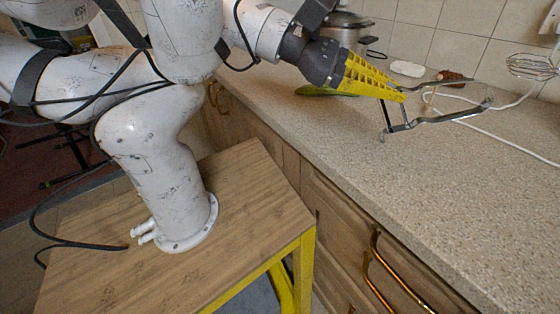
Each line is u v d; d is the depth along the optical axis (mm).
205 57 239
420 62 802
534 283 245
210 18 210
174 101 336
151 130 291
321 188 509
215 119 1136
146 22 205
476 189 350
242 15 265
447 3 681
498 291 239
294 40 273
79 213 468
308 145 436
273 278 834
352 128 482
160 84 345
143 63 377
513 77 618
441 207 323
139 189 339
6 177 1403
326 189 500
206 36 220
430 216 311
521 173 377
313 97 597
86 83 297
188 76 246
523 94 613
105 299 347
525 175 373
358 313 569
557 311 225
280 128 498
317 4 205
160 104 315
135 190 517
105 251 406
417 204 327
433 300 347
